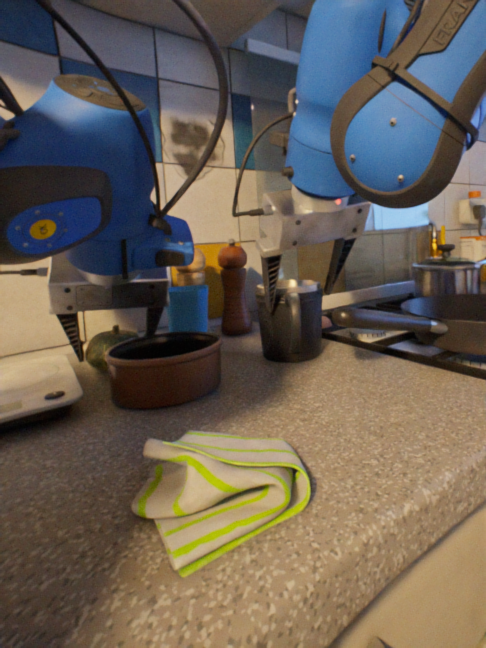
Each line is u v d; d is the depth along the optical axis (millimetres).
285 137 495
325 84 371
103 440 374
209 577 220
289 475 284
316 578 220
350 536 242
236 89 866
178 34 791
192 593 212
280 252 486
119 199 384
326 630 223
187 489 259
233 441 322
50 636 209
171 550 227
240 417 406
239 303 754
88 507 283
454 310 747
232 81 860
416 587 337
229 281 747
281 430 375
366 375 506
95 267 426
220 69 302
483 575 400
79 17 689
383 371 518
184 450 284
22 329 647
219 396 463
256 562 226
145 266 452
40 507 291
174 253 458
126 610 210
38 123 322
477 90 260
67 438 383
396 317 496
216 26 767
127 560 236
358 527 248
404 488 283
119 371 438
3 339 634
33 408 405
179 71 790
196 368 451
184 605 207
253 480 257
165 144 777
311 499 276
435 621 352
